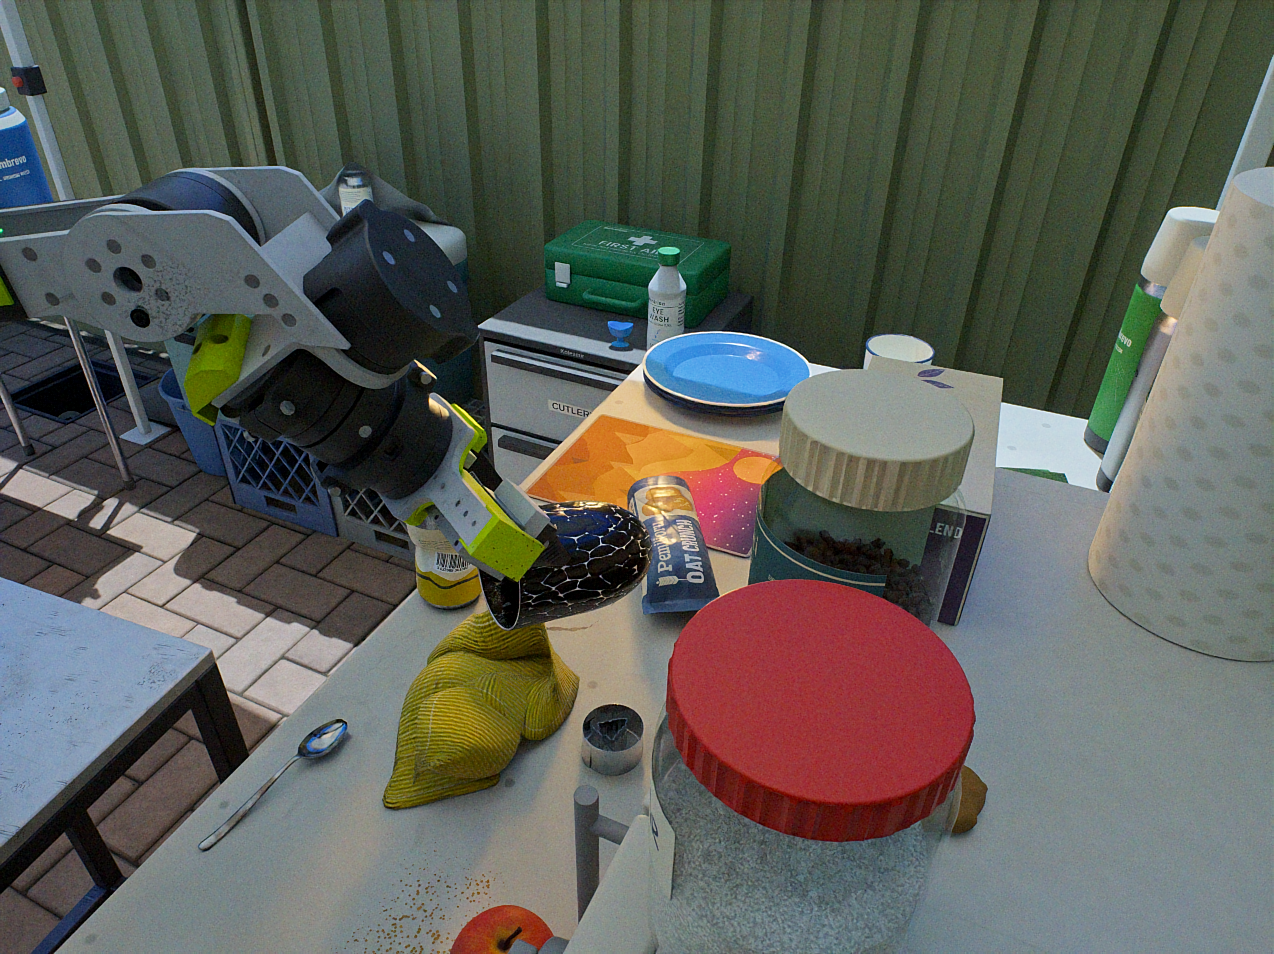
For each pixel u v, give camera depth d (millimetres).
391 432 413
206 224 333
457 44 1874
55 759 666
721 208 1842
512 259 2127
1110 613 456
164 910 578
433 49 1931
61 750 673
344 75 2060
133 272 369
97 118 2476
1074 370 1706
